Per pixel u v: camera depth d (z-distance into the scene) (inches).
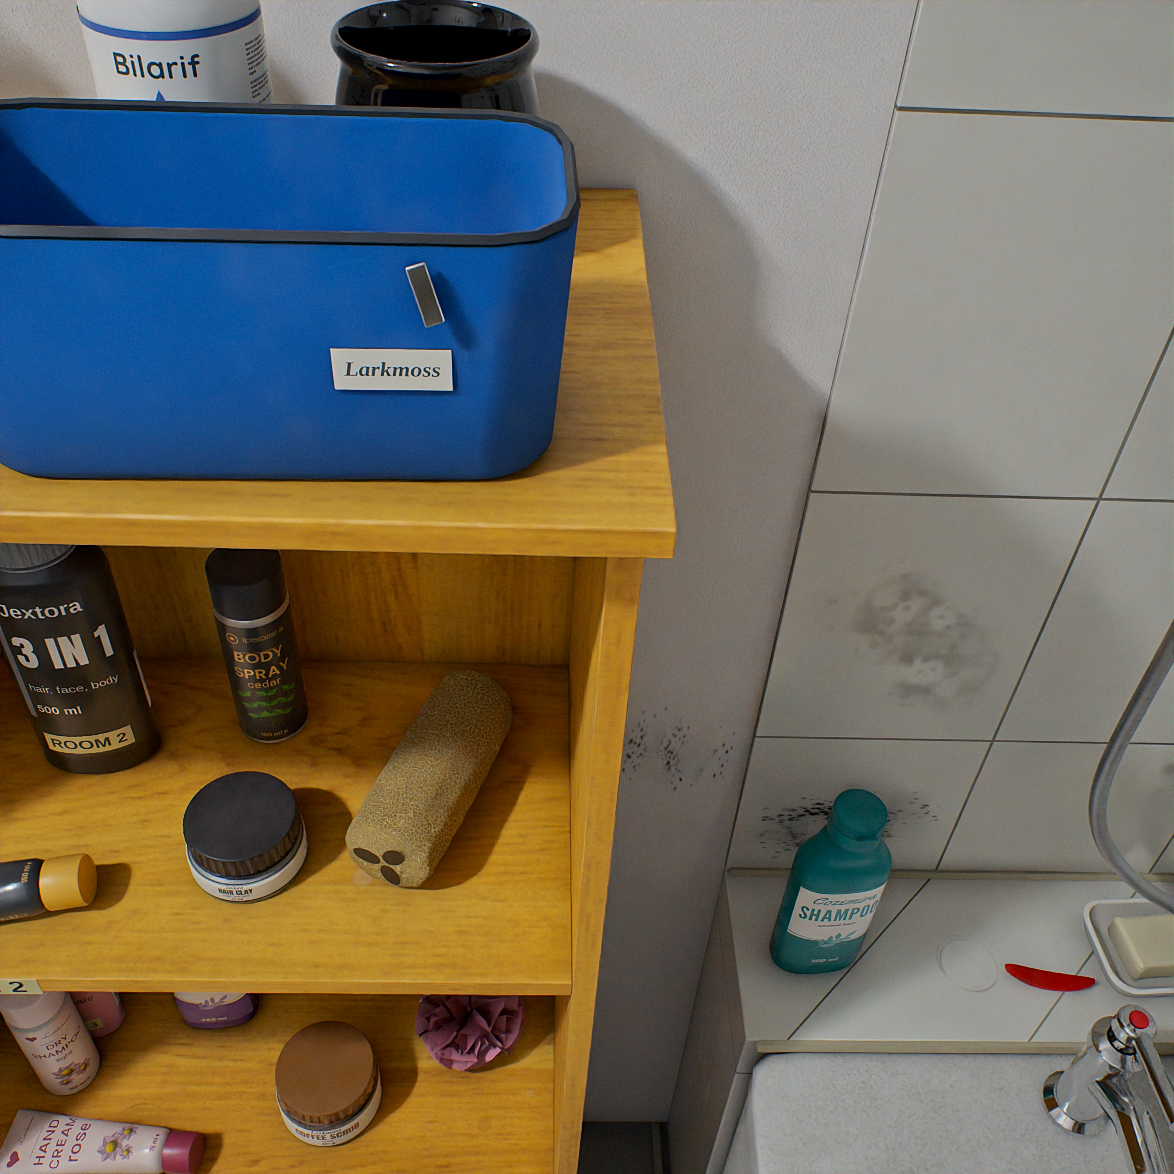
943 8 22.41
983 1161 35.37
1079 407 28.70
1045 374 28.04
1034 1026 38.23
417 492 17.01
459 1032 38.75
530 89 20.34
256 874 27.81
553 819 30.65
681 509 31.10
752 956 39.63
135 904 28.27
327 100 23.72
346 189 17.78
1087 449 29.57
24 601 26.63
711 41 23.06
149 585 32.35
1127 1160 32.49
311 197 17.83
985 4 22.37
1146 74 23.31
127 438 16.24
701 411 28.99
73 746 30.09
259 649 29.54
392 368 15.56
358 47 20.68
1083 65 23.17
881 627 33.78
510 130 17.32
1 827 29.70
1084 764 38.22
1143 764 38.27
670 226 25.67
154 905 28.27
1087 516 31.06
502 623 33.55
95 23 18.23
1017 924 41.00
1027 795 39.31
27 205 17.56
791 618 33.48
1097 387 28.31
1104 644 34.40
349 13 20.48
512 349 15.54
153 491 16.76
